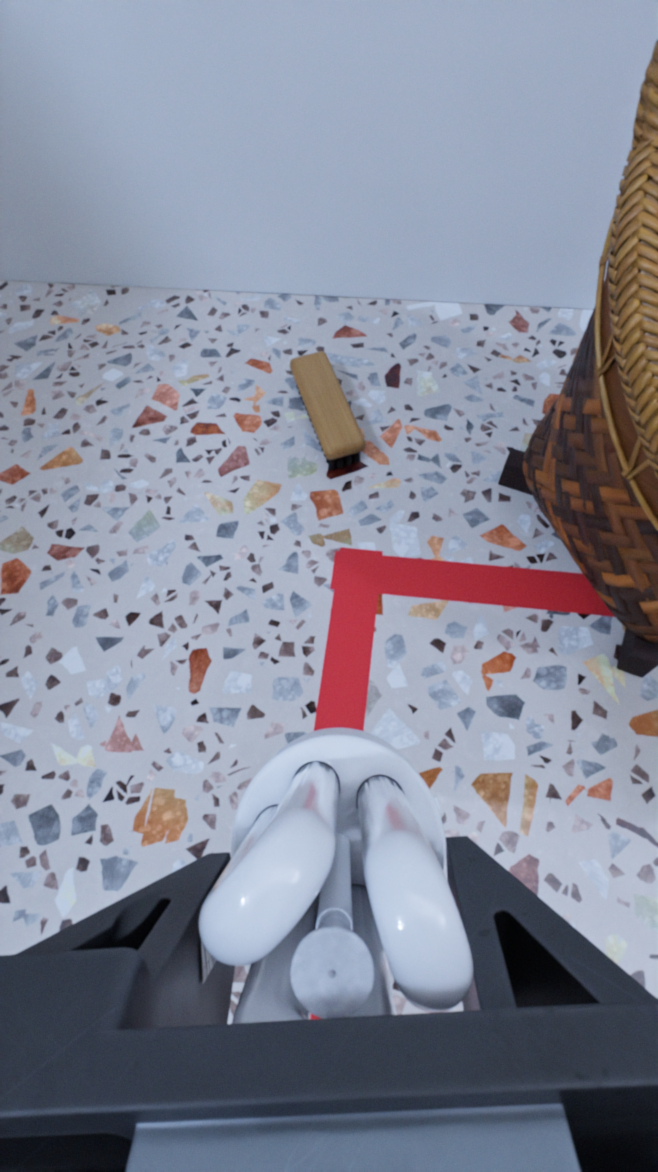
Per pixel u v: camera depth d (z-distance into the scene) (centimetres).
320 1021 6.3
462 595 53.6
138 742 48.6
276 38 50.9
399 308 70.9
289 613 53.4
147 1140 5.8
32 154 61.6
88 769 47.8
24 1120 5.9
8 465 62.0
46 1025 6.6
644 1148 6.0
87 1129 6.0
